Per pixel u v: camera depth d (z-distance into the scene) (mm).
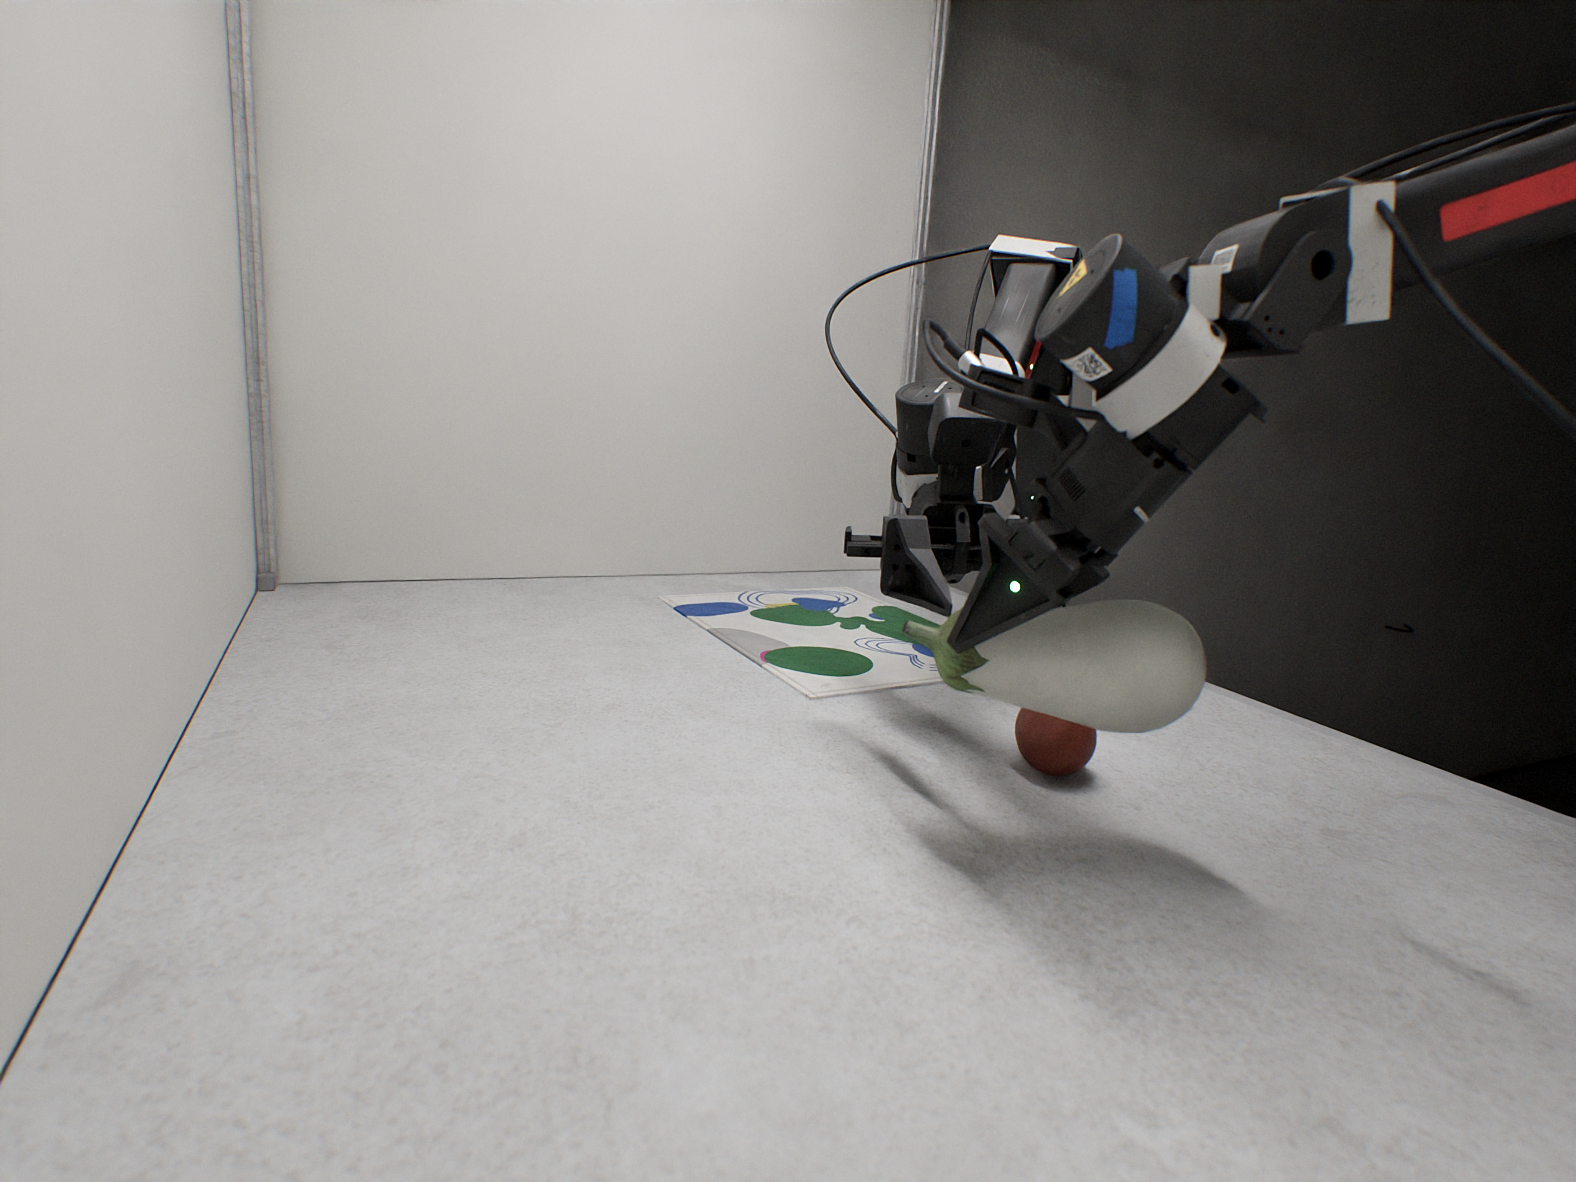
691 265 1178
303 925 402
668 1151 297
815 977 396
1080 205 1779
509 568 1148
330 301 992
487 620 942
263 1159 282
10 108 342
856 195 1268
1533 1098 354
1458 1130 334
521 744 627
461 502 1103
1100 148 1772
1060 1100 334
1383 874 531
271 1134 291
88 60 440
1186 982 412
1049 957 424
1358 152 2118
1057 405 448
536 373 1114
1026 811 583
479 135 1028
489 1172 284
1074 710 494
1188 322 419
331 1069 320
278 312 971
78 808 390
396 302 1024
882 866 498
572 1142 298
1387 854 558
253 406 962
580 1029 351
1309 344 2182
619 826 520
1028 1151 309
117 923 393
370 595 1007
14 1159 276
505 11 1014
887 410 1367
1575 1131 339
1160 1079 348
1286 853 549
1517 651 2992
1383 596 2558
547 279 1096
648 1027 356
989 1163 303
